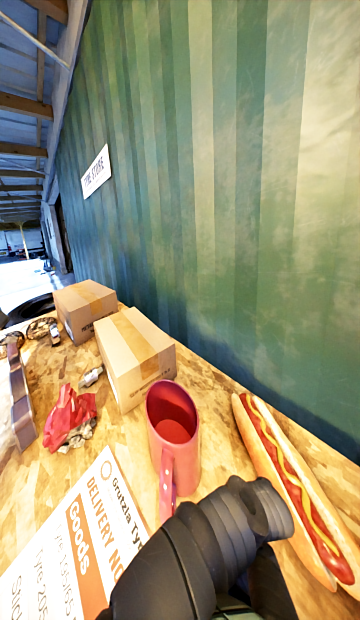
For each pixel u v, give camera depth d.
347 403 0.269
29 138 2.485
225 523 0.065
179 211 0.482
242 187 0.336
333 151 0.232
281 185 0.280
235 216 0.361
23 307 1.125
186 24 0.363
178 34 0.383
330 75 0.221
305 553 0.134
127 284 0.881
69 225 1.928
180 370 0.353
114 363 0.291
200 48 0.353
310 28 0.225
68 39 1.116
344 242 0.240
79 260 1.828
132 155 0.637
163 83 0.455
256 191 0.313
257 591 0.057
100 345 0.381
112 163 0.773
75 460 0.230
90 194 1.106
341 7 0.205
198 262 0.458
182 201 0.464
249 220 0.334
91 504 0.190
